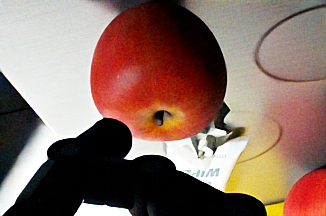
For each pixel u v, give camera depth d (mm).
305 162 539
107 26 340
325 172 522
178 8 336
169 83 316
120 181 233
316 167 550
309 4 369
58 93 417
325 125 490
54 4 347
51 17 355
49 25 361
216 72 326
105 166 236
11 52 377
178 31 321
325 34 394
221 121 425
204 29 333
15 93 944
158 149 494
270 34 388
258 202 219
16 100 939
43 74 398
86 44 378
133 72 315
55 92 416
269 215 596
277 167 542
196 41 322
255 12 370
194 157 428
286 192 587
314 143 512
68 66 394
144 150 493
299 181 530
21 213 213
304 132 495
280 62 414
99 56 329
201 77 320
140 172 232
